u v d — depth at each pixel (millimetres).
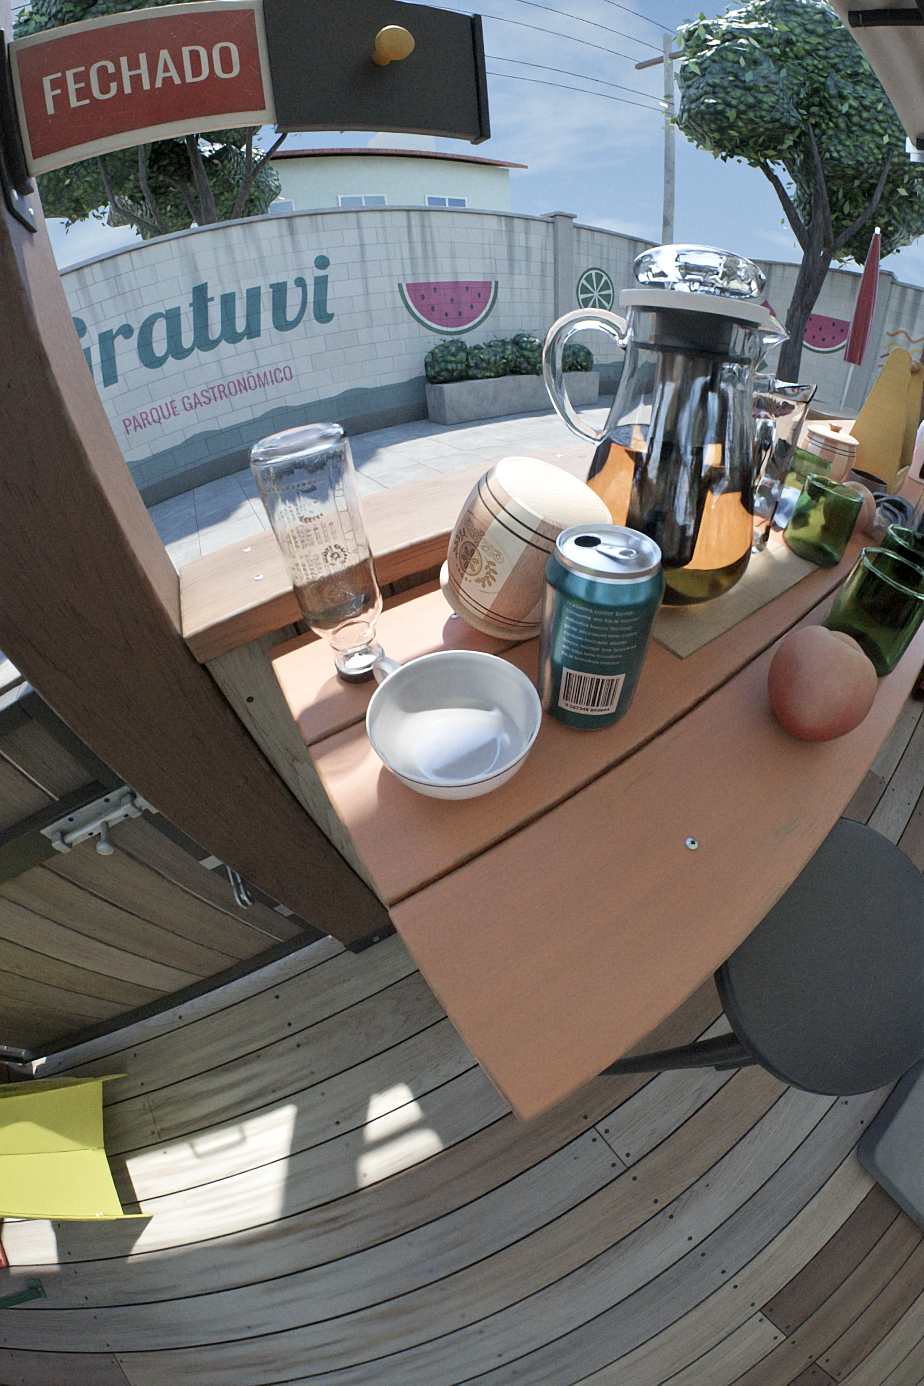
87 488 208
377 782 264
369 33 92
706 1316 270
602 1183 566
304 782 518
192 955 762
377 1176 604
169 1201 486
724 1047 345
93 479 208
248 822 489
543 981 178
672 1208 494
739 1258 362
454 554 300
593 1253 446
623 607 198
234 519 3138
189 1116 660
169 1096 688
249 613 330
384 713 261
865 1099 544
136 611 278
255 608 331
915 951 284
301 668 343
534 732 226
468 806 249
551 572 214
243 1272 388
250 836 507
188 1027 827
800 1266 296
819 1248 313
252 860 538
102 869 495
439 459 3660
